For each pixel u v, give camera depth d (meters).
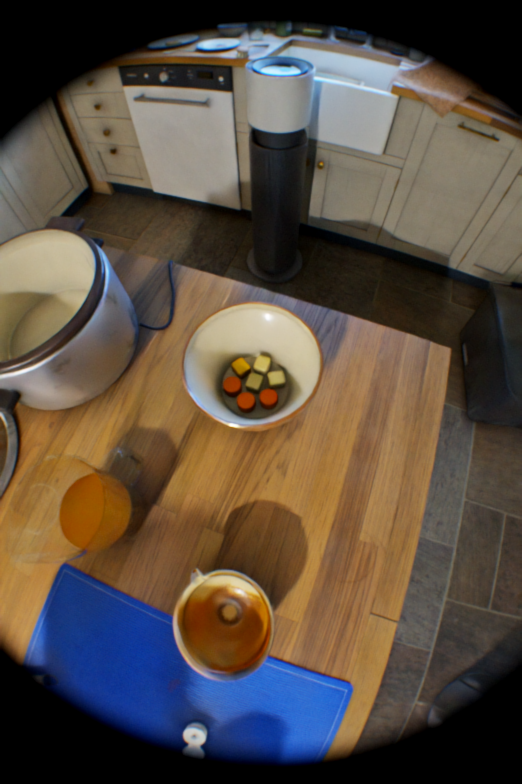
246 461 0.492
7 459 0.474
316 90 1.129
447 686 1.047
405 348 0.573
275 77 0.904
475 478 1.377
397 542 0.449
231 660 0.358
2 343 0.497
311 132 1.292
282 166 1.201
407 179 1.361
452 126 1.093
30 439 0.499
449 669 1.082
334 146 1.345
